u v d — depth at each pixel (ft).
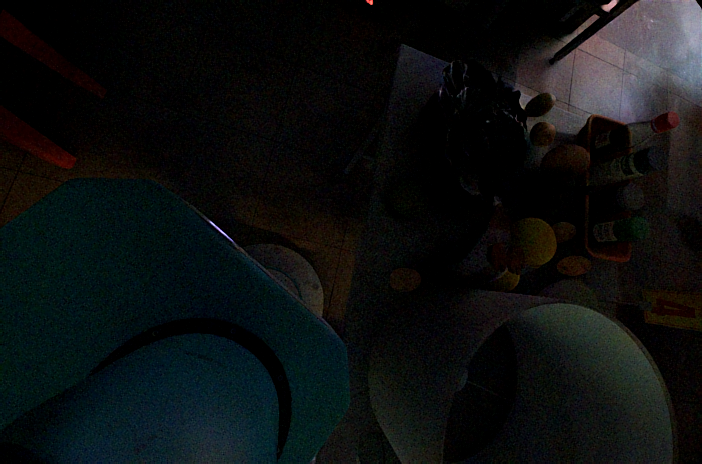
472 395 1.559
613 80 5.641
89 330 0.660
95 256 0.678
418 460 0.870
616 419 1.156
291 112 3.903
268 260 3.466
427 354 0.985
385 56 4.387
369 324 1.451
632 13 5.999
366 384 1.414
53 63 2.734
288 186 3.781
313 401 0.768
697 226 5.784
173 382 0.472
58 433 0.356
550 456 1.308
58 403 0.388
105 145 3.290
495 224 1.178
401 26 4.523
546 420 1.405
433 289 1.503
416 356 1.035
